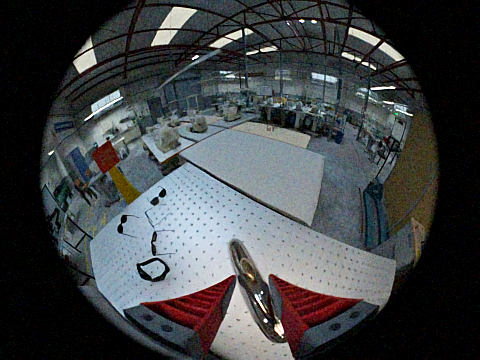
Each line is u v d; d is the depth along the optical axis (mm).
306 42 3402
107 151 582
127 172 2379
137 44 1339
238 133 1542
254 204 608
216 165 988
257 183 794
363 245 702
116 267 215
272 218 532
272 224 506
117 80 2518
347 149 2669
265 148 1173
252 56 7128
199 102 8122
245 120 2164
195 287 277
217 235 478
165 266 302
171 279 286
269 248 415
